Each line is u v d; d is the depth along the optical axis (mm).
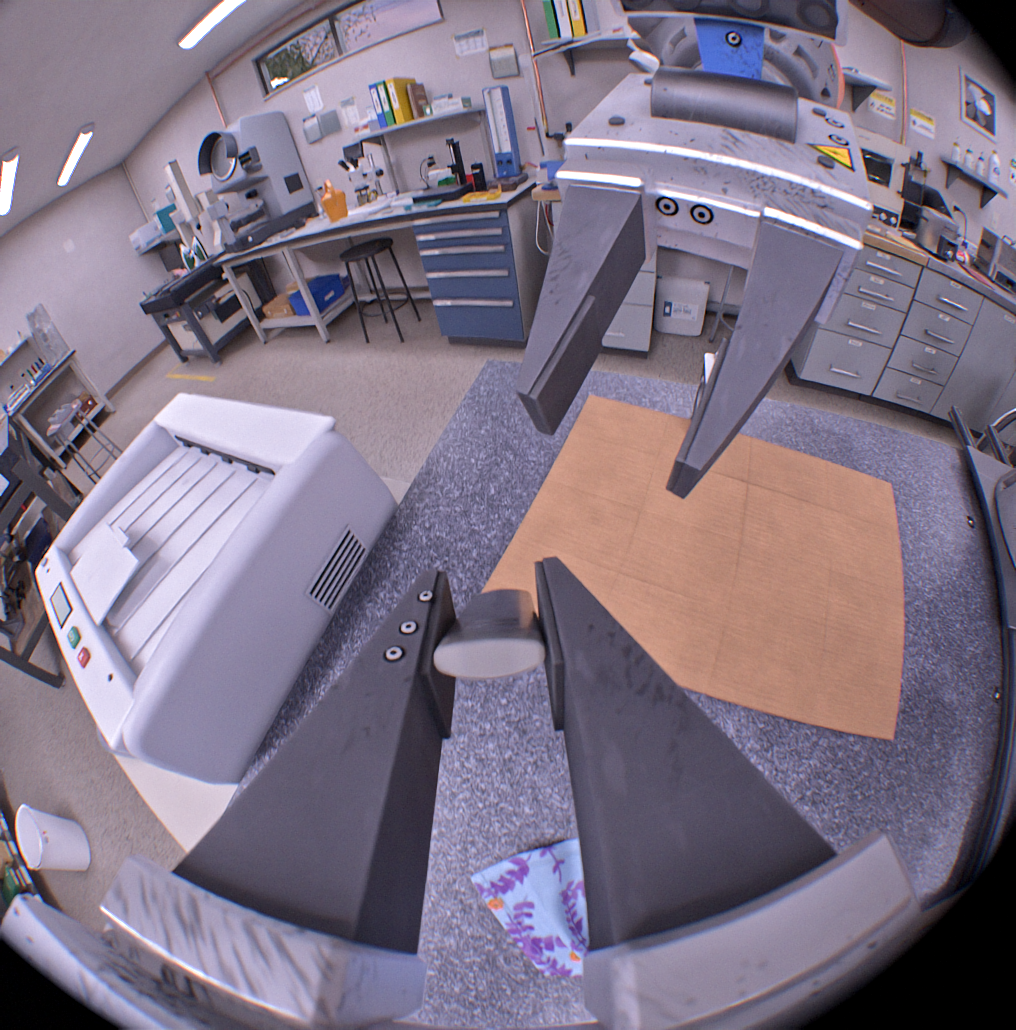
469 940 128
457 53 1436
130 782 803
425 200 1696
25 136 763
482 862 177
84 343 3043
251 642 258
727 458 364
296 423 337
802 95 77
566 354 87
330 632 330
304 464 301
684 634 262
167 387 3090
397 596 346
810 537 278
